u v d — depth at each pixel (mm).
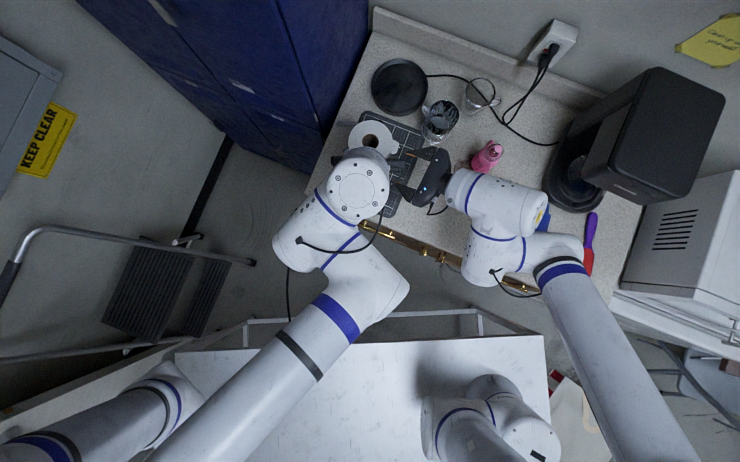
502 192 695
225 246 1961
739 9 658
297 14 612
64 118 1018
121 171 1304
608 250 1052
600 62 906
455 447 745
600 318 602
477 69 1091
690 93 749
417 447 1141
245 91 956
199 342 1306
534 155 1076
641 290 1007
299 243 586
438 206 1063
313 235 584
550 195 1027
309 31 689
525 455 868
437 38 1026
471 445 693
